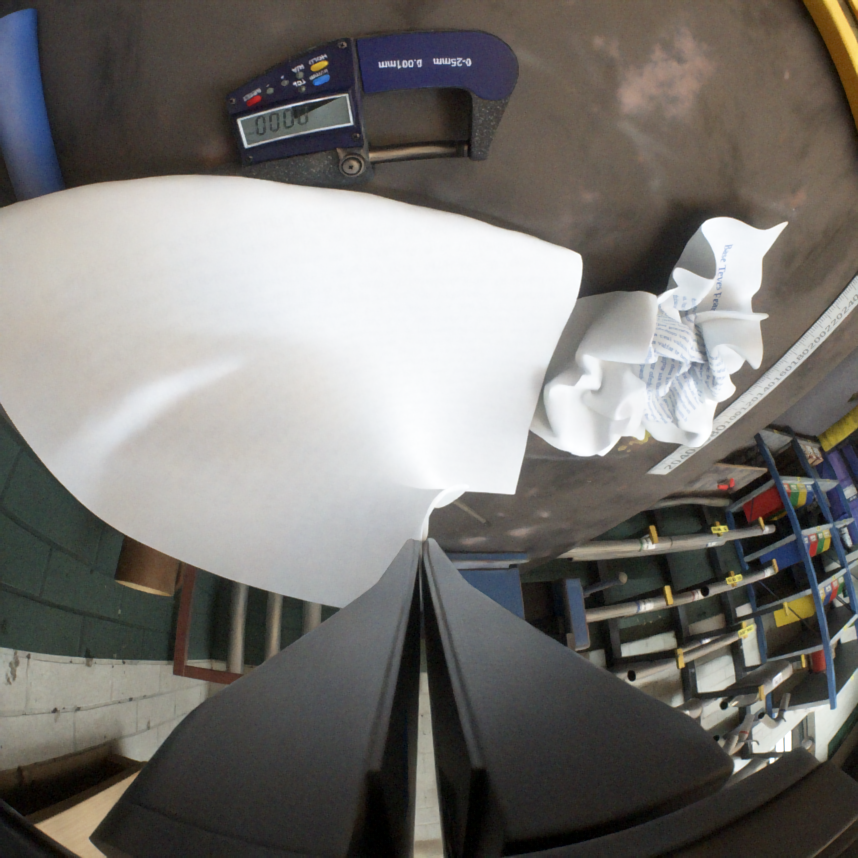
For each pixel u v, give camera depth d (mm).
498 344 162
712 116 79
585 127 94
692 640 1222
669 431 218
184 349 109
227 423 131
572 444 187
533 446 271
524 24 64
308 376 153
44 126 57
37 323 67
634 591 1429
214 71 70
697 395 191
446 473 230
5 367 64
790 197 97
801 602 1206
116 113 71
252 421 140
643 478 334
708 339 152
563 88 83
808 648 1030
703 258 118
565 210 124
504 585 518
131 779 243
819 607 1062
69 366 80
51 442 79
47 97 52
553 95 86
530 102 89
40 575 262
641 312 128
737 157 90
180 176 76
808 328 162
